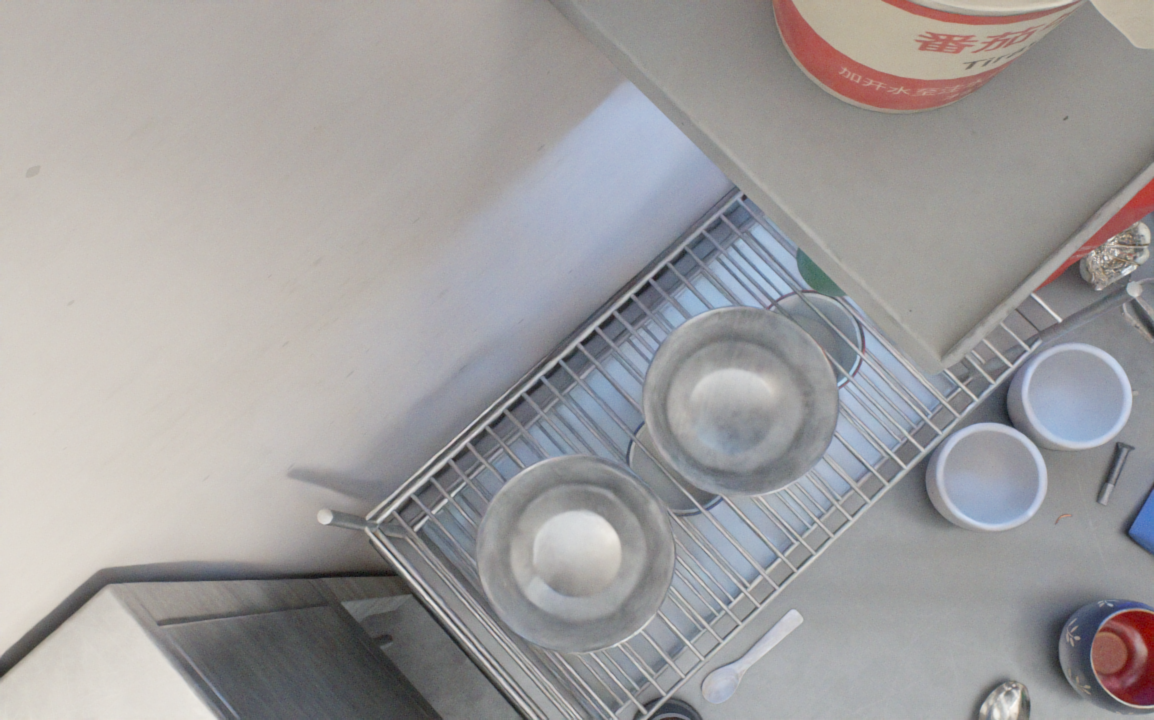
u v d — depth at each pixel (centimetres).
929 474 101.3
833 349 104.5
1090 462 106.7
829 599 105.2
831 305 98.6
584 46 53.2
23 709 59.6
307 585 99.1
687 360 85.7
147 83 31.6
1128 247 109.0
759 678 104.2
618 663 104.4
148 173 35.2
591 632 80.8
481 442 108.5
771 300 88.4
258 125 37.6
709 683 103.9
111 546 59.9
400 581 144.5
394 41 39.9
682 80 41.1
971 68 35.7
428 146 49.1
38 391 40.9
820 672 104.2
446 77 45.1
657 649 84.2
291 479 75.6
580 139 63.7
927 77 36.3
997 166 40.3
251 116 36.9
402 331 67.6
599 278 97.4
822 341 104.6
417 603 145.0
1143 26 29.6
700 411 86.6
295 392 62.0
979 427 99.6
